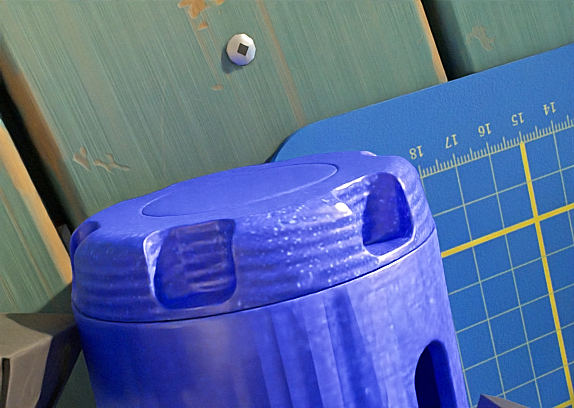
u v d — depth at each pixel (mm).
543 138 217
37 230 174
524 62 213
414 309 135
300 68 193
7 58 169
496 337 217
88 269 135
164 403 130
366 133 198
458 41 208
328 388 127
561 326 225
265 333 124
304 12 192
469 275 212
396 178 138
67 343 141
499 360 218
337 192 134
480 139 210
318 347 126
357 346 128
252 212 128
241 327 124
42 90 172
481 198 212
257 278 123
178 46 182
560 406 227
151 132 181
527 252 218
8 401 110
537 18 216
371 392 130
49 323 140
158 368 129
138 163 181
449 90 205
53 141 174
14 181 172
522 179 216
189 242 130
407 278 134
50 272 176
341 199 134
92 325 137
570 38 220
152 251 129
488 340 216
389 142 200
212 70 185
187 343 126
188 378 127
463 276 212
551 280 222
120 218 148
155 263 130
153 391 130
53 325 139
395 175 139
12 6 168
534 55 215
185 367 127
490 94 210
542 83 215
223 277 130
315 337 125
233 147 188
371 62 199
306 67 193
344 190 135
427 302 138
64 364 146
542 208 219
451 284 211
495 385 218
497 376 218
